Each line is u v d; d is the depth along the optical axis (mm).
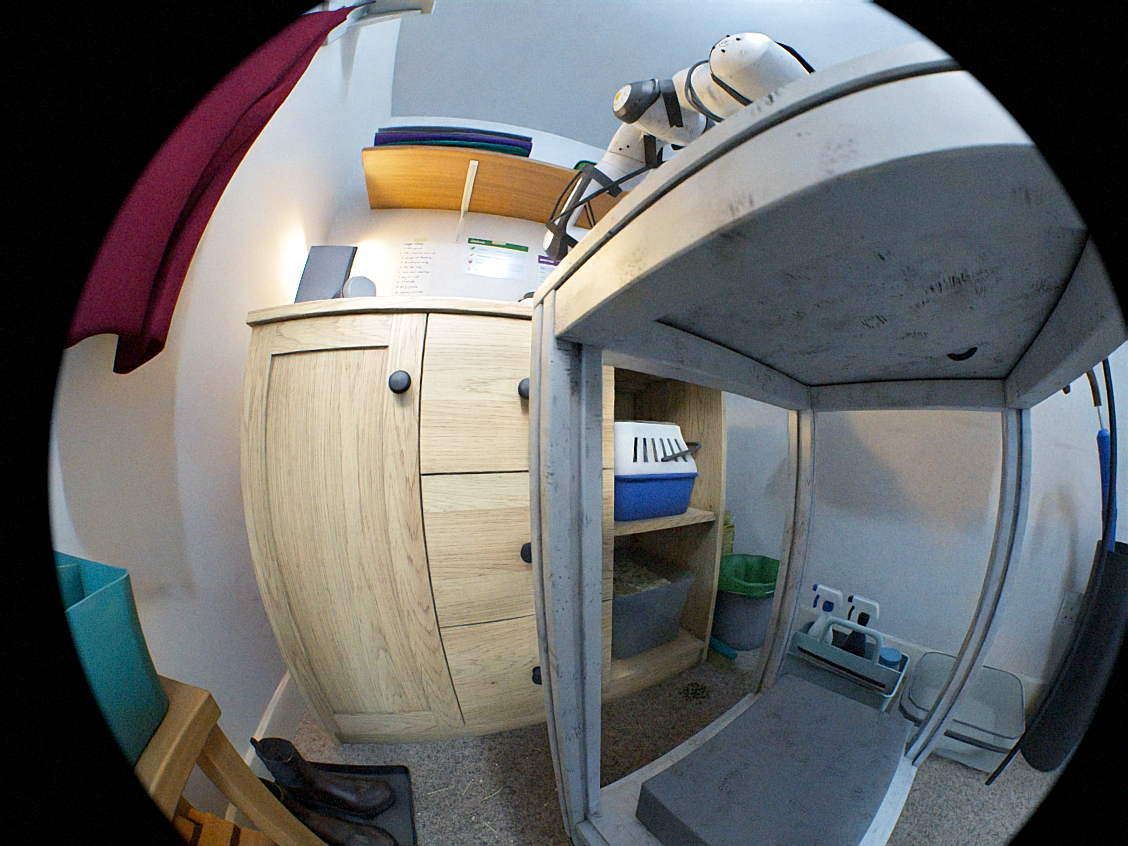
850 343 213
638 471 632
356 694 360
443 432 419
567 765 216
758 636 789
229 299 227
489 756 440
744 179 60
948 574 426
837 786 154
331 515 352
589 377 201
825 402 377
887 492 616
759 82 104
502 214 786
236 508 340
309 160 244
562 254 616
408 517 403
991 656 240
